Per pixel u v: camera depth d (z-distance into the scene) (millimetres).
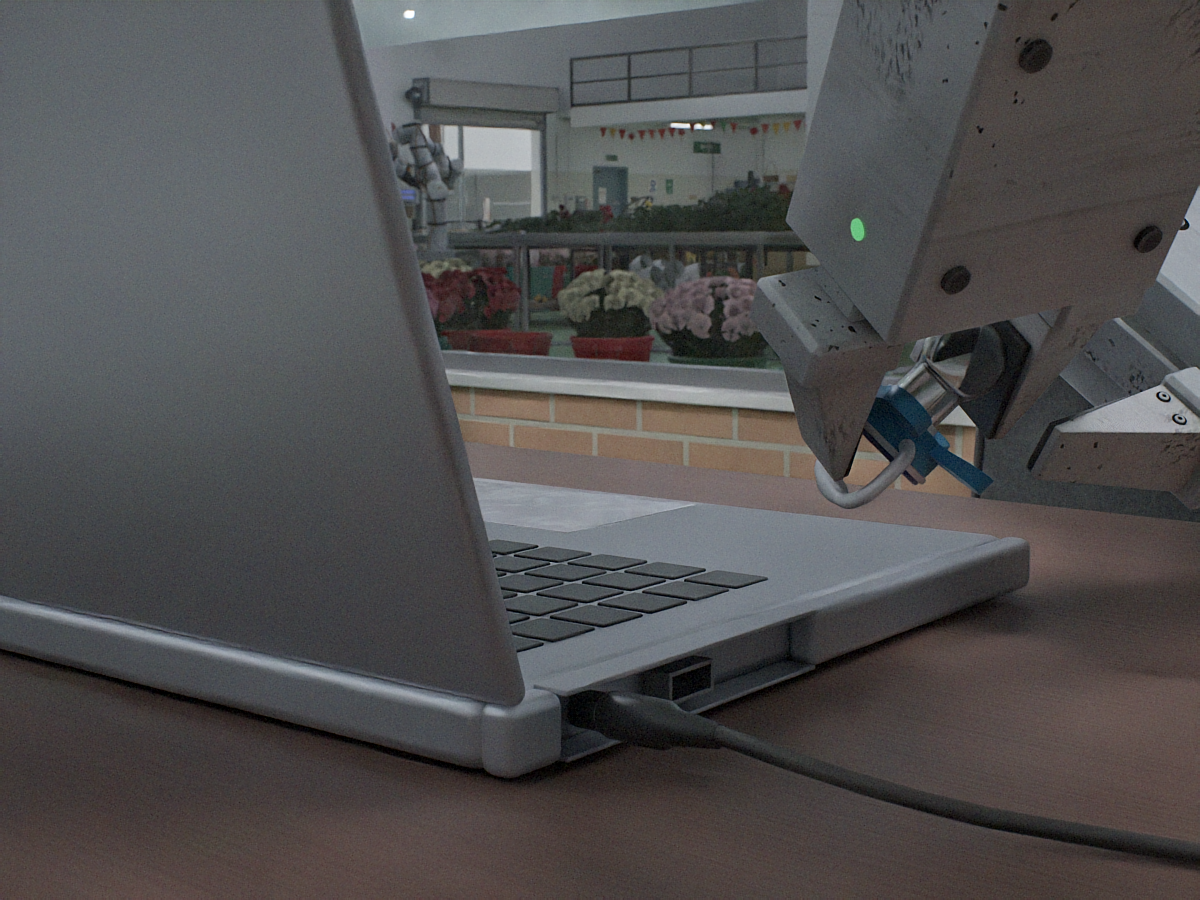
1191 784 334
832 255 353
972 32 297
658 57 34316
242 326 331
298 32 289
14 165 355
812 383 354
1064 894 279
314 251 310
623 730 344
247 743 366
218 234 324
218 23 300
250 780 341
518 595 431
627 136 33830
